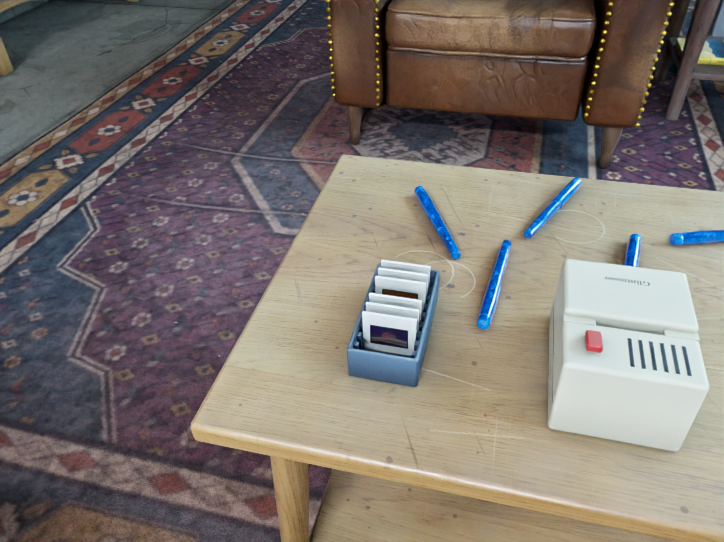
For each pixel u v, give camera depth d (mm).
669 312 511
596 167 1718
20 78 2326
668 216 770
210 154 1829
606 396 487
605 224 760
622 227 754
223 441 542
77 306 1320
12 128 2000
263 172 1741
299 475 622
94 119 2030
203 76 2297
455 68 1635
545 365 585
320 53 2454
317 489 973
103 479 996
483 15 1504
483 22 1510
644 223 760
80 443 1051
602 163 1704
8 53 2535
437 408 549
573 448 514
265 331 629
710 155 1753
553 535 739
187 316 1288
